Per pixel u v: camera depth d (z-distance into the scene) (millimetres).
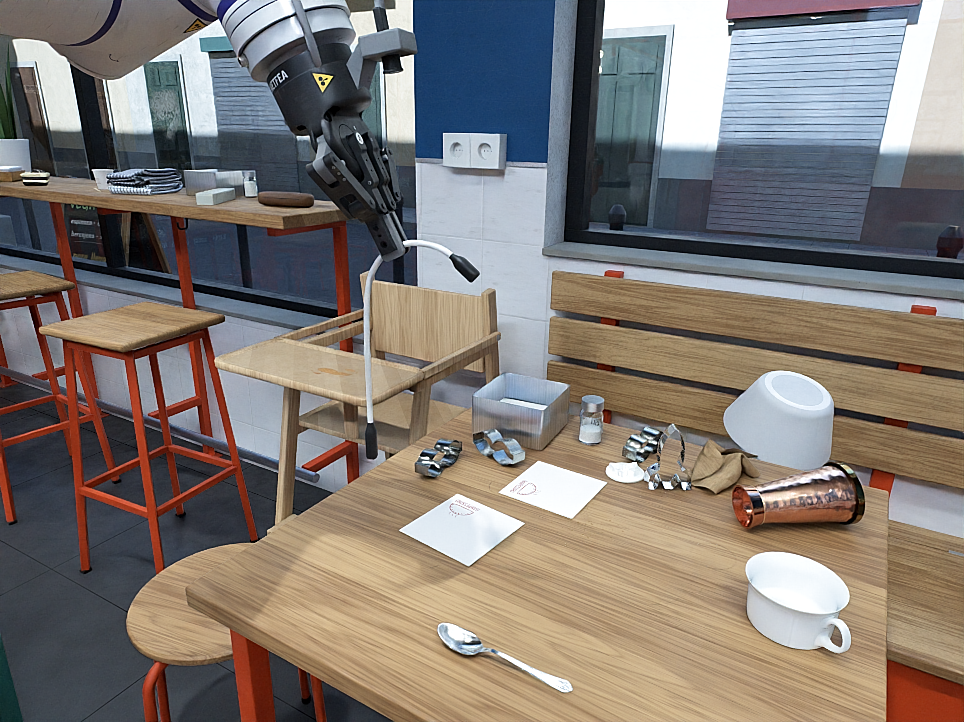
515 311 1777
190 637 1075
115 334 1633
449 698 612
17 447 2665
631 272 1584
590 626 704
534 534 863
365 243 8360
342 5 522
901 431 1341
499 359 1846
